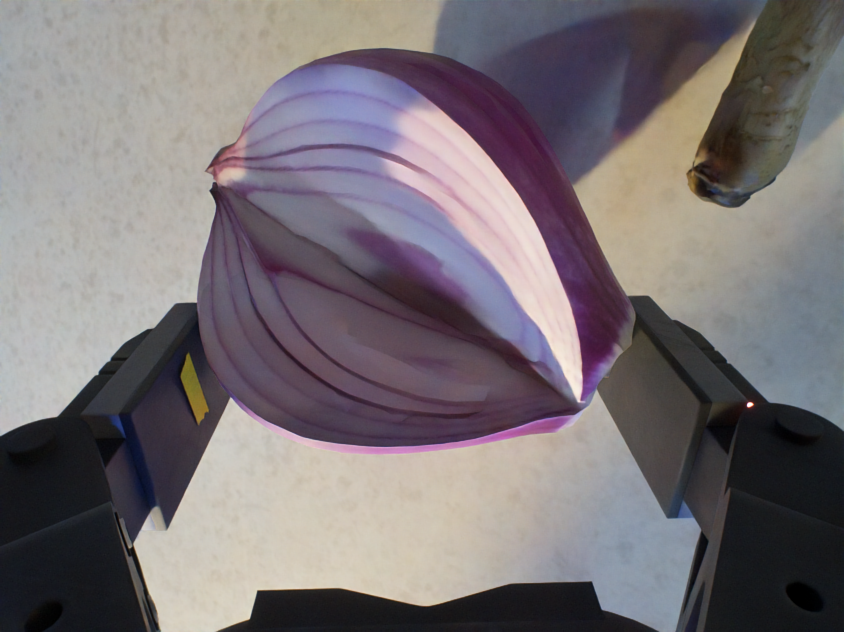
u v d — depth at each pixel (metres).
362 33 0.131
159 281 0.159
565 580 0.137
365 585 0.154
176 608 0.176
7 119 0.166
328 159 0.086
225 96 0.144
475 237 0.079
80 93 0.157
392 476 0.146
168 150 0.151
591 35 0.117
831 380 0.114
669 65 0.113
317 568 0.158
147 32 0.148
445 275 0.086
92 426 0.072
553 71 0.120
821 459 0.061
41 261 0.170
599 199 0.121
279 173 0.094
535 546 0.138
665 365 0.082
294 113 0.086
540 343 0.083
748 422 0.067
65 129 0.160
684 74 0.113
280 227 0.101
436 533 0.145
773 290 0.114
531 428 0.087
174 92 0.148
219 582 0.169
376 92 0.074
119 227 0.160
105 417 0.071
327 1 0.132
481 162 0.071
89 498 0.057
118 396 0.075
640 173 0.118
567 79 0.119
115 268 0.163
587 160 0.121
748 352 0.117
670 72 0.114
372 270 0.095
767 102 0.093
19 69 0.162
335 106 0.080
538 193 0.074
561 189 0.080
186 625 0.176
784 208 0.111
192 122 0.148
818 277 0.112
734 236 0.115
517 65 0.122
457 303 0.089
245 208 0.102
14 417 0.184
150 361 0.082
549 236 0.074
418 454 0.143
